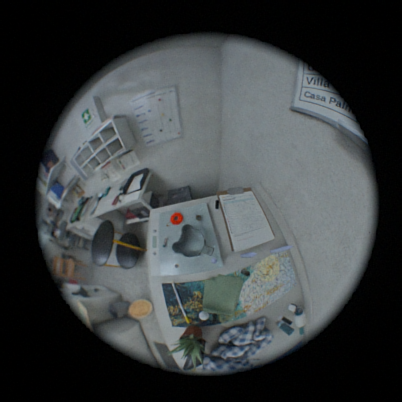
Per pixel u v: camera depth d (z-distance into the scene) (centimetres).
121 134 36.5
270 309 13.2
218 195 47.6
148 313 42.9
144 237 120.6
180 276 25.9
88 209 57.7
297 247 22.9
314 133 8.7
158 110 43.3
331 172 8.1
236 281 22.8
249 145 44.4
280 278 20.5
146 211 96.9
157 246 31.0
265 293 18.4
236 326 10.9
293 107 9.1
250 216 38.9
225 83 28.2
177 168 102.6
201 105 49.5
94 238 51.6
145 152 72.8
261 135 31.9
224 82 28.1
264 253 28.6
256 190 49.0
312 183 15.9
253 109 26.6
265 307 14.5
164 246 30.0
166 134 65.0
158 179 107.3
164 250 29.8
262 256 28.1
